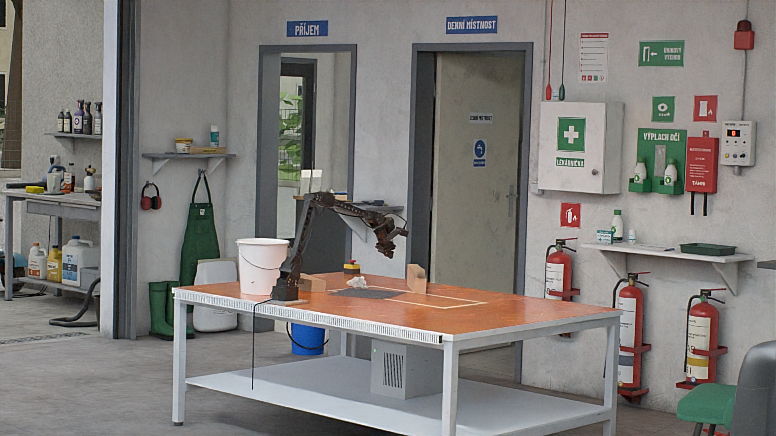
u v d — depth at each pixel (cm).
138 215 1021.7
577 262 857.8
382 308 691.0
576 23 851.9
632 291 815.6
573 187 834.4
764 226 772.5
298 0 1015.3
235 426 752.1
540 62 868.4
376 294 740.5
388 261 964.5
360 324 650.2
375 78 966.6
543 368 878.2
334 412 682.8
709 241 795.8
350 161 984.0
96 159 1188.8
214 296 718.5
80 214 1113.1
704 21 792.9
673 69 807.6
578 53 851.7
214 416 774.5
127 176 1011.5
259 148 1047.7
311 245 1190.7
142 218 1024.4
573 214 858.4
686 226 805.5
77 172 1208.0
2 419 753.3
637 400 828.5
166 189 1037.9
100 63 1180.0
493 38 895.5
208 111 1060.6
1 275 1246.0
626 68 829.0
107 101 1007.1
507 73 1004.1
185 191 1050.6
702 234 798.7
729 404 602.1
